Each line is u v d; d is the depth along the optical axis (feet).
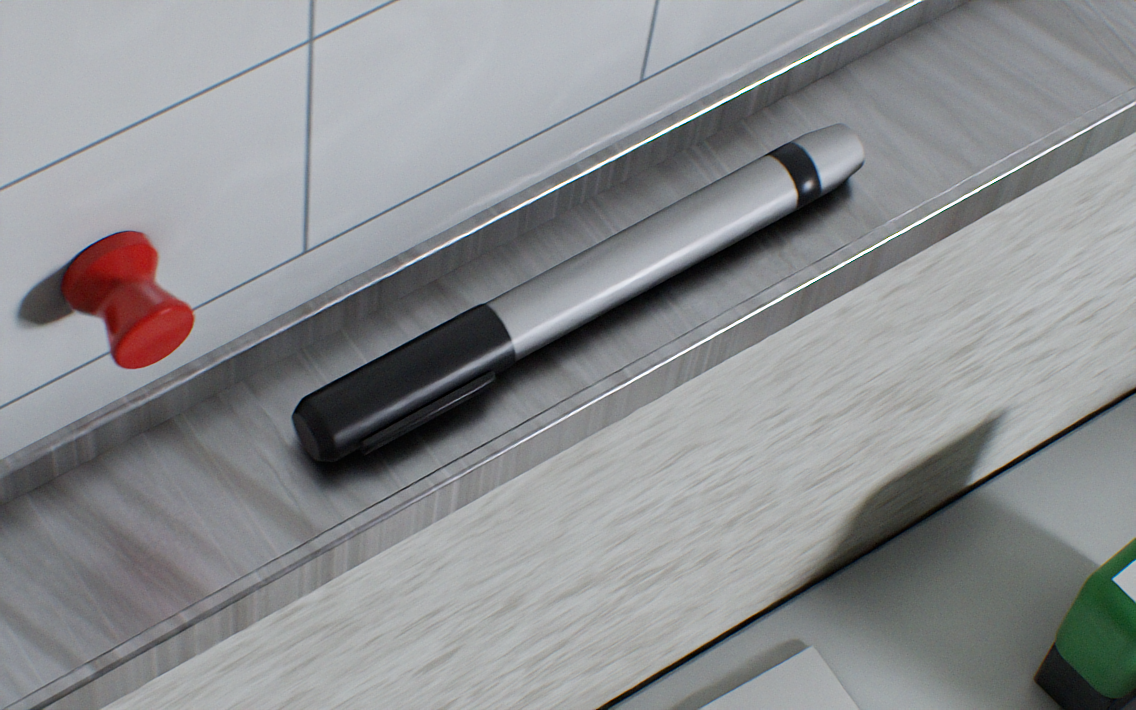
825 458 2.900
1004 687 3.159
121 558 1.798
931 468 3.150
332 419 1.812
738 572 3.028
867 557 3.229
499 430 1.868
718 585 3.022
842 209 1.981
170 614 1.781
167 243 1.695
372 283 1.875
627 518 2.688
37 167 1.549
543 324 1.870
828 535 3.117
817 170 1.947
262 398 1.865
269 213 1.740
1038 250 2.785
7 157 1.525
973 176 1.964
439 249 1.893
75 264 1.646
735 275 1.945
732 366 2.538
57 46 1.472
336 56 1.643
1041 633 3.198
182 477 1.831
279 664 2.454
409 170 1.803
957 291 2.738
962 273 2.706
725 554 2.953
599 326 1.915
